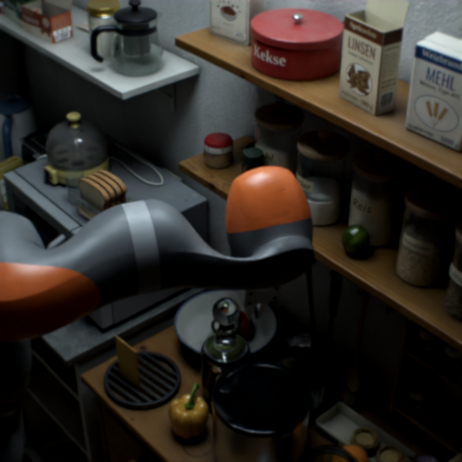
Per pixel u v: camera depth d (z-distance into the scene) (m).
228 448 1.696
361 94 1.396
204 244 1.210
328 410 1.865
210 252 1.201
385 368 1.868
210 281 1.218
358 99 1.407
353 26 1.354
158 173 2.168
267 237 1.218
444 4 1.375
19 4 2.164
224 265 1.202
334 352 1.906
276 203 1.222
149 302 2.111
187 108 2.087
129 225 1.184
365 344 1.892
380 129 1.350
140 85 1.890
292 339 2.014
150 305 2.119
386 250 1.570
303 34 1.472
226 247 2.190
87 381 1.981
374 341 1.863
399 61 1.356
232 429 1.650
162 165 2.283
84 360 2.028
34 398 2.686
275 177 1.235
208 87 1.986
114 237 1.172
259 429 1.636
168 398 1.920
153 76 1.930
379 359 1.872
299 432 1.683
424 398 1.749
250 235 1.225
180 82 2.067
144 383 1.975
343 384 1.975
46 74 2.621
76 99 2.526
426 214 1.390
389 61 1.342
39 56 2.613
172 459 1.788
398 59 1.353
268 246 1.214
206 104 2.018
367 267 1.527
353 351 1.936
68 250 1.153
